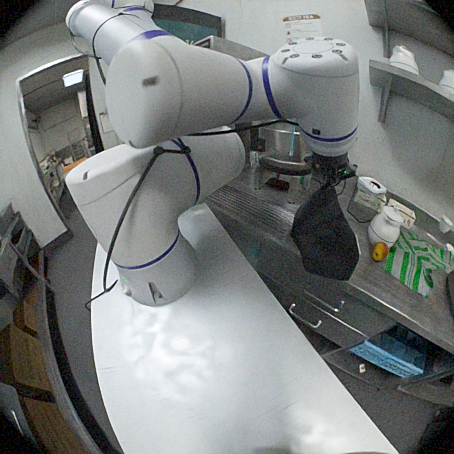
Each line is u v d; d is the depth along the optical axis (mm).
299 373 196
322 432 94
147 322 275
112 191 164
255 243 603
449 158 251
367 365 584
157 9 296
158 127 98
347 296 404
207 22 507
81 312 1023
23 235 987
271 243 509
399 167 495
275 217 537
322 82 111
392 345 407
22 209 1041
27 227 1114
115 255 225
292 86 137
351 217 570
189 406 158
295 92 142
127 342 236
